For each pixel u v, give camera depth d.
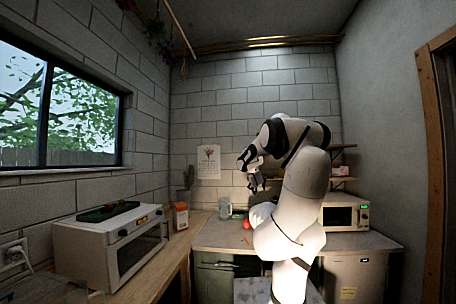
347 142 1.178
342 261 0.736
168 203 1.444
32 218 0.450
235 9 0.993
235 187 1.372
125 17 0.869
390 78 0.728
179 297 0.715
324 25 1.096
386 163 0.798
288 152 0.296
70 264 0.465
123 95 0.999
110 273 0.442
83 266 0.454
